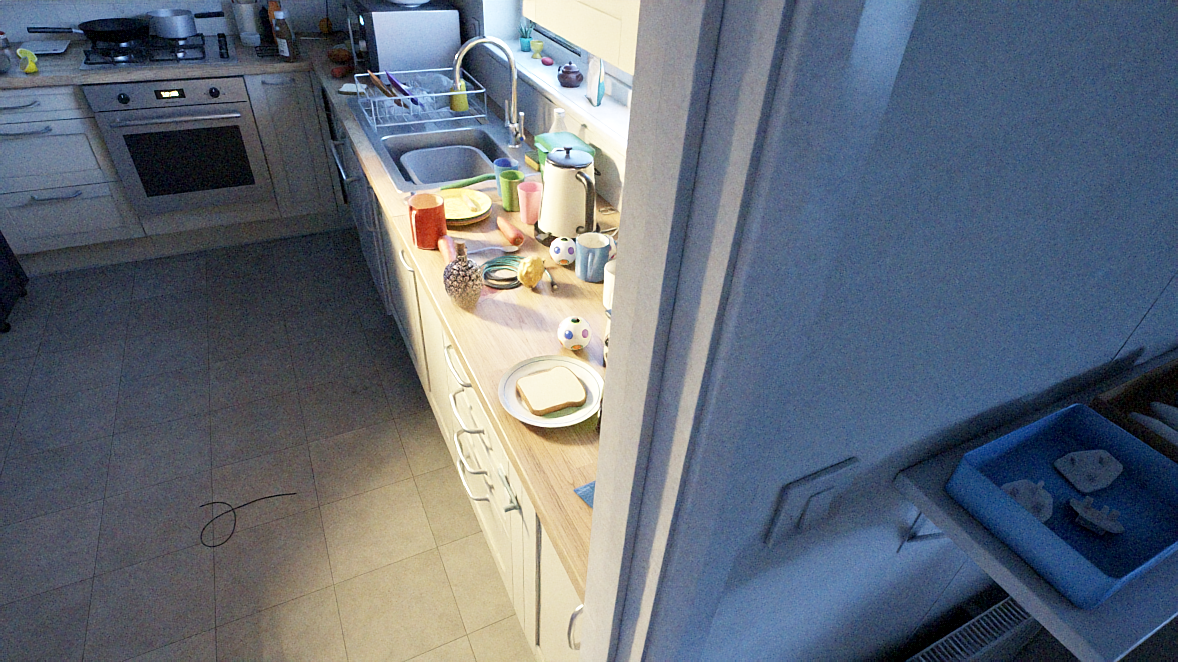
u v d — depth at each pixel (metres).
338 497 2.056
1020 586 0.554
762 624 0.738
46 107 2.576
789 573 0.680
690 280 0.383
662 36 0.351
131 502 1.991
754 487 0.483
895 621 1.052
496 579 1.858
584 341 1.261
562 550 0.918
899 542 0.800
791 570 0.677
